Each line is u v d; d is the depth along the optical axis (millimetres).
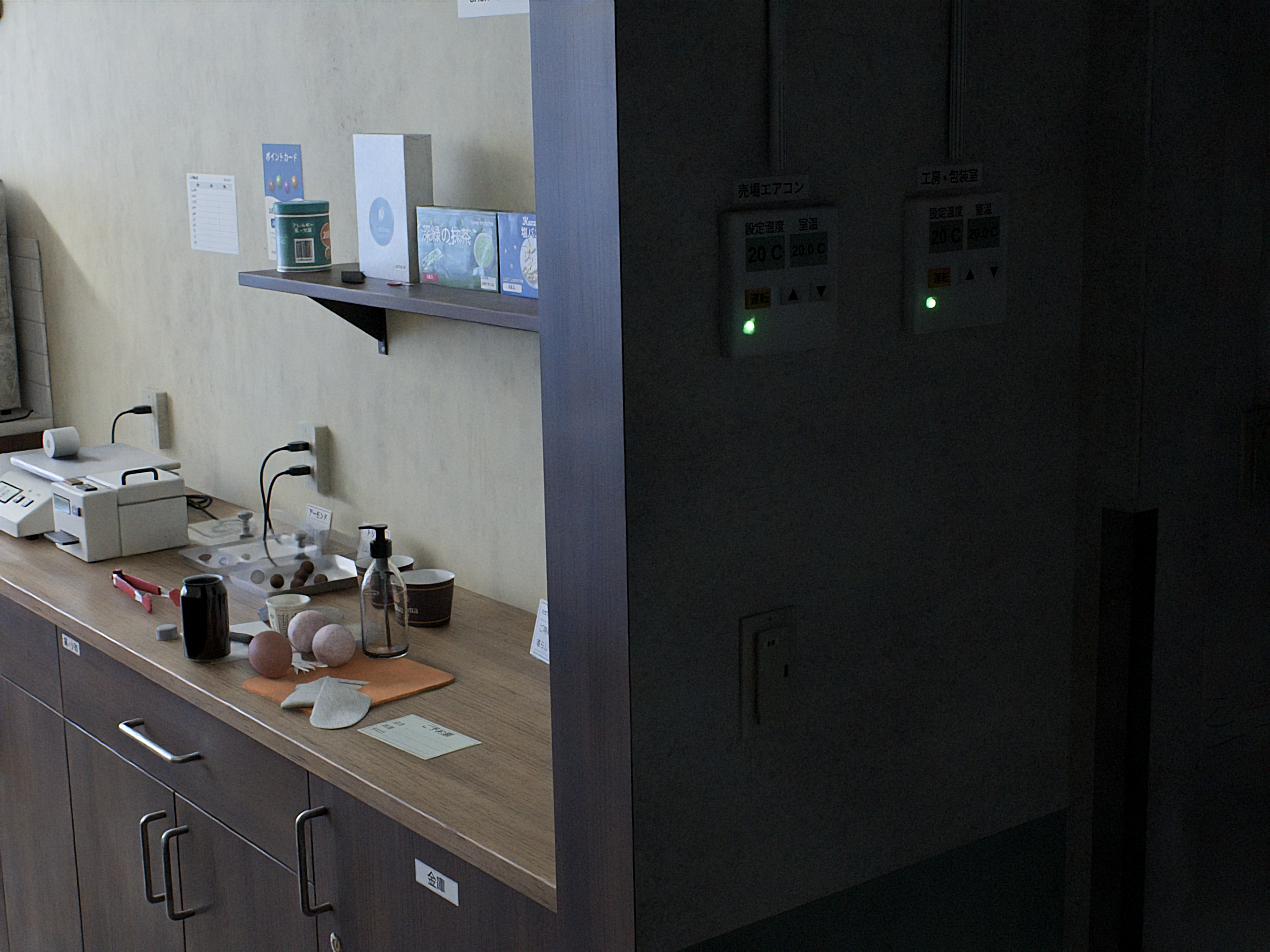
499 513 2935
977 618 1943
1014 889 2045
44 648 3074
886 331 1802
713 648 1729
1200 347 1966
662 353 1642
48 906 3245
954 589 1915
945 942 1989
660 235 1621
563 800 1788
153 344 3922
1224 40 1914
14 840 3347
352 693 2474
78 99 4062
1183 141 1899
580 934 1796
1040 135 1891
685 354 1657
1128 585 1958
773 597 1765
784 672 1773
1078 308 1966
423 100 2945
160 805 2760
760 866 1808
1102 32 1899
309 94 3236
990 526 1934
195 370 3772
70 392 4344
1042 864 2068
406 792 2168
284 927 2468
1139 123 1868
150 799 2789
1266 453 2186
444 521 3073
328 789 2307
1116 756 2003
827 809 1851
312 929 2400
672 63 1601
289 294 3399
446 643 2744
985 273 1839
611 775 1717
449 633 2793
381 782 2201
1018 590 1976
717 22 1624
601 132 1594
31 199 4371
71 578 3162
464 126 2861
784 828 1819
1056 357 1957
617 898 1737
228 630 2683
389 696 2498
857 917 1900
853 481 1806
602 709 1714
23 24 4258
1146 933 2065
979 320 1849
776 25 1645
